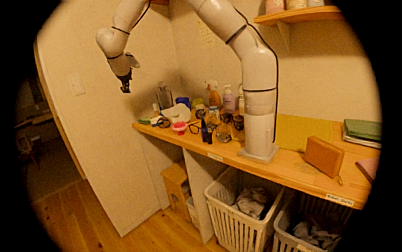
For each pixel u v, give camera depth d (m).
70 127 0.850
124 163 1.127
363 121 0.565
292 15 0.521
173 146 1.372
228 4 0.406
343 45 0.574
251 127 0.493
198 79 1.219
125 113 1.074
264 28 0.776
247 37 0.452
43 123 3.508
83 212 1.457
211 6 0.403
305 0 0.502
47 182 1.982
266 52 0.395
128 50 1.010
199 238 1.122
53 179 2.042
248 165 0.514
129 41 1.002
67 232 1.229
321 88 0.702
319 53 0.655
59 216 1.408
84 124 0.902
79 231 1.246
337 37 0.579
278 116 0.842
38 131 3.446
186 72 1.279
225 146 0.642
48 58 0.710
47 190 1.812
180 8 1.079
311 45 0.665
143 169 1.248
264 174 0.482
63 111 0.811
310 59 0.690
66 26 0.734
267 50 0.395
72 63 0.800
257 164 0.509
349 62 0.583
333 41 0.596
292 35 0.702
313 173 0.427
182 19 1.106
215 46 1.013
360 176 0.372
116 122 1.040
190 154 0.805
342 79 0.627
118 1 0.895
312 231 0.633
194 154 0.827
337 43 0.588
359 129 0.519
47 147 3.253
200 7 0.417
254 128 0.487
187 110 0.963
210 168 0.952
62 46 0.746
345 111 0.661
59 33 0.718
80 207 1.523
